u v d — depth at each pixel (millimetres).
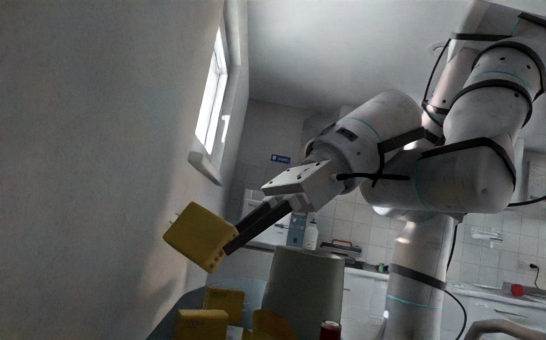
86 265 462
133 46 478
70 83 348
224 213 2757
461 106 568
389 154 556
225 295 692
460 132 527
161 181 749
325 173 473
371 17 1584
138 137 563
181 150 879
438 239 839
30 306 352
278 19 1740
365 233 2871
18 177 298
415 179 537
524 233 2914
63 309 422
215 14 976
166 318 657
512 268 2872
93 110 403
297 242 2353
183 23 690
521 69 577
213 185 1686
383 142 530
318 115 555
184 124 859
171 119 735
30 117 299
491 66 596
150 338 552
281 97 2839
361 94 2472
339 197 2904
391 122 554
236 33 1545
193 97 900
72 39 337
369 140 526
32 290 350
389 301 863
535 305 2236
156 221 771
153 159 664
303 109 3003
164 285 988
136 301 734
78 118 375
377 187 598
